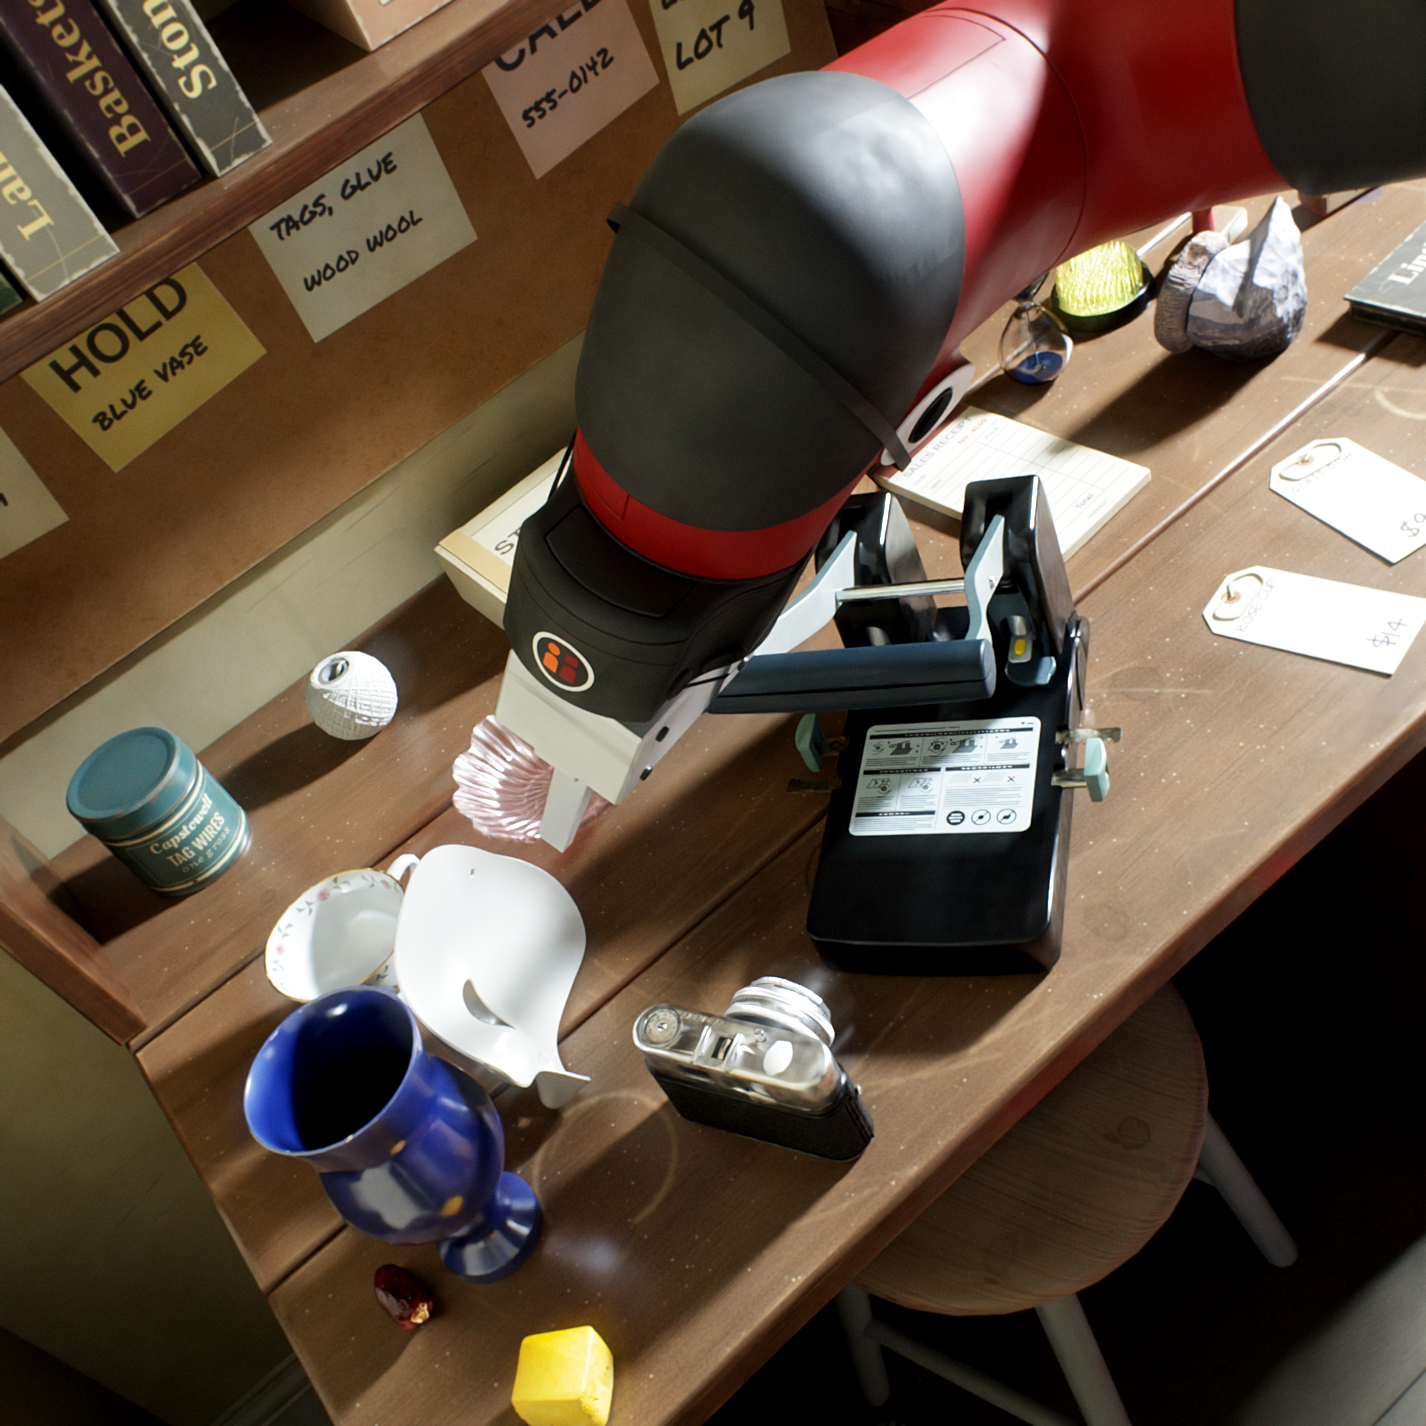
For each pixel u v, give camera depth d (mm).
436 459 1152
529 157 1071
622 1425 735
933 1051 805
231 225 790
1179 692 902
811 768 919
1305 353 1049
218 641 1120
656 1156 817
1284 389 1034
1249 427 1022
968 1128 773
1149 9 456
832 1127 753
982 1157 1085
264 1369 1506
